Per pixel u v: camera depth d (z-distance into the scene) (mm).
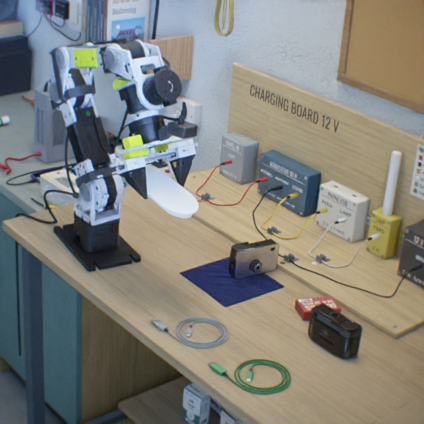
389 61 2036
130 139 1771
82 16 2938
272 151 2345
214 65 2530
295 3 2237
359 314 1876
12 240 2678
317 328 1764
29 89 3329
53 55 1957
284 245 2123
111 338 2584
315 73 2239
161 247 2098
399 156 2009
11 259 2713
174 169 1862
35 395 2341
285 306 1901
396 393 1645
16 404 2878
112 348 2601
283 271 2032
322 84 2230
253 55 2398
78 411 2612
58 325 2567
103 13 2614
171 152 1848
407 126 2052
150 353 2712
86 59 1875
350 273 2022
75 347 2516
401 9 1975
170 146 1829
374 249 2106
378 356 1752
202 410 2502
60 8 3034
